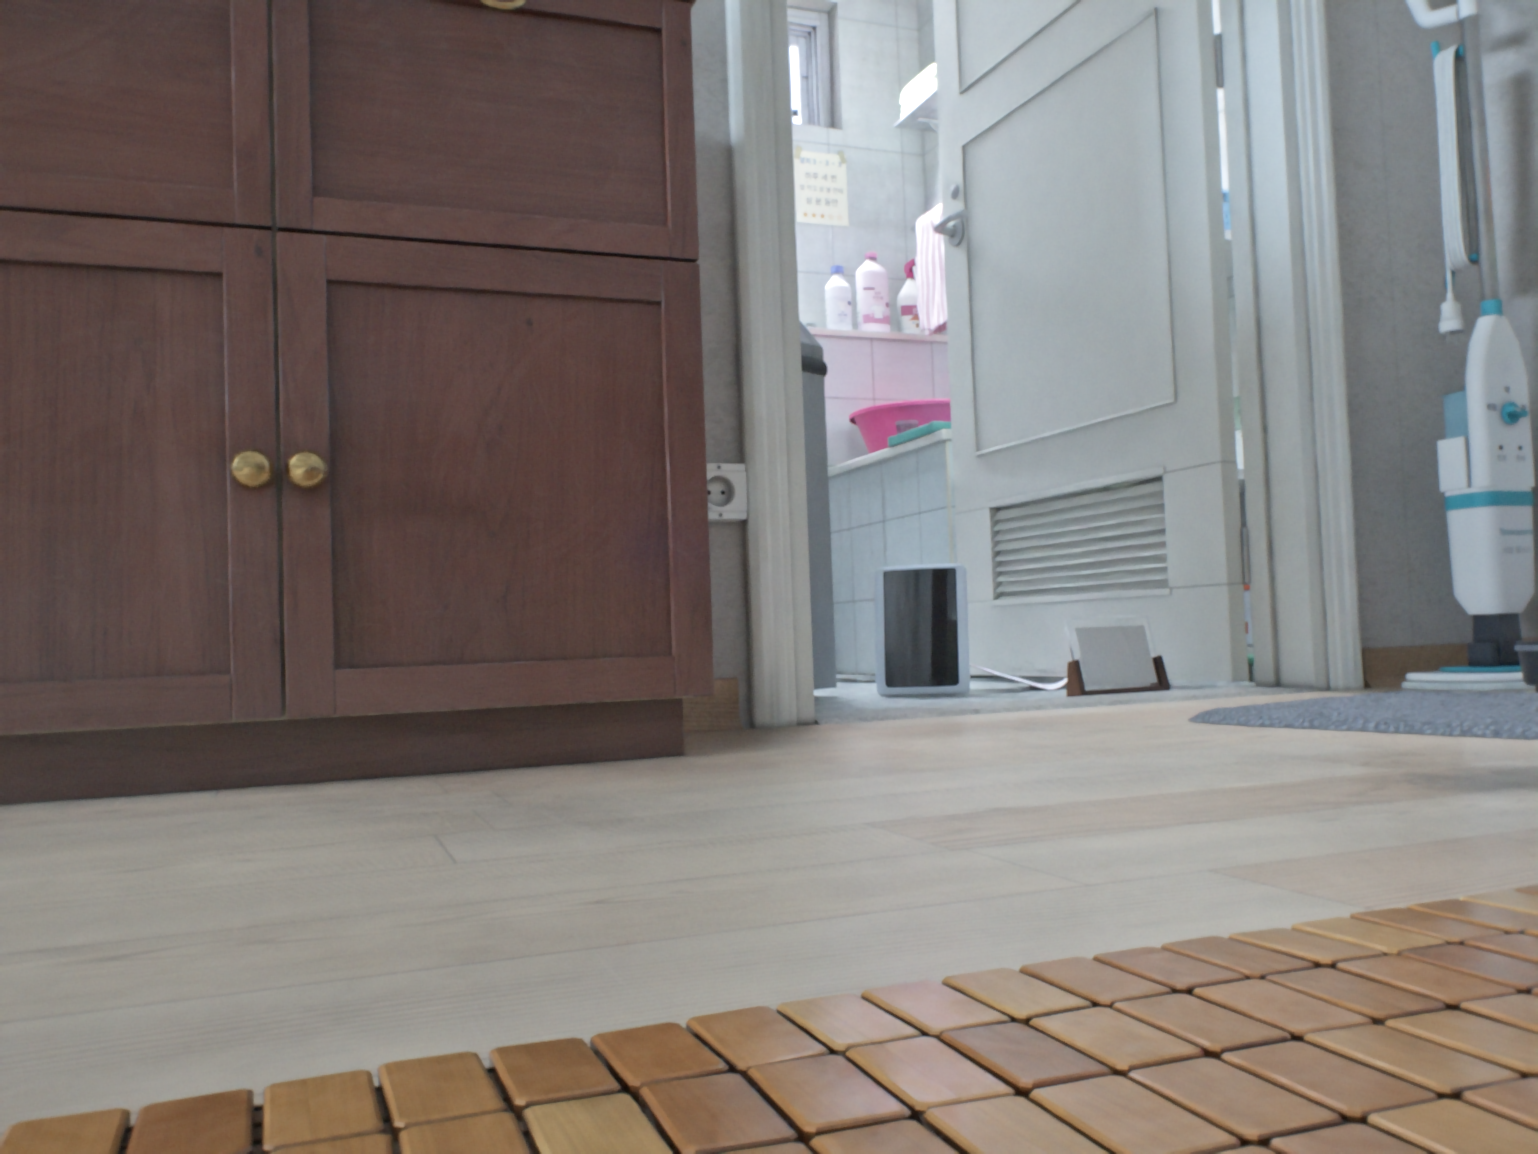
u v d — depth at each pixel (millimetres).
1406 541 2011
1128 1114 287
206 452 1076
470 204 1168
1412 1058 315
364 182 1135
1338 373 1950
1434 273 2064
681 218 1233
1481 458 1862
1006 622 2627
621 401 1210
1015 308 2576
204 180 1087
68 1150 289
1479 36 1915
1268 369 1999
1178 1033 343
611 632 1194
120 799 1053
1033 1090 306
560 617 1177
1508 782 837
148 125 1073
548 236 1185
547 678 1162
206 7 1095
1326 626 1934
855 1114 292
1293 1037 341
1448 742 1115
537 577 1172
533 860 683
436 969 460
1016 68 2558
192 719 1054
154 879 668
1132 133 2232
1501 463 1867
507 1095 320
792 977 432
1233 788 867
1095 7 2321
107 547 1045
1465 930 440
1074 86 2383
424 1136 289
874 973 433
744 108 1614
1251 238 2019
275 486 1087
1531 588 1879
